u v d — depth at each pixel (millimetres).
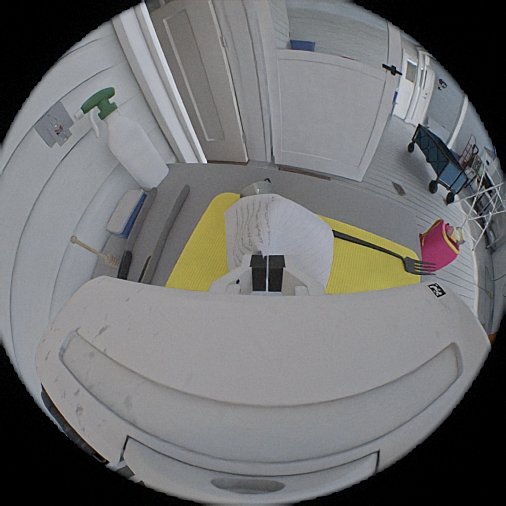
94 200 233
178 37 323
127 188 308
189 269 211
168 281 208
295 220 154
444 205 871
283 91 691
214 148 1294
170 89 243
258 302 52
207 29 288
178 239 239
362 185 1104
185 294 57
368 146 794
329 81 519
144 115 262
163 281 213
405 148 1309
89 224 235
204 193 271
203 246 222
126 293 54
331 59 372
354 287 169
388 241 183
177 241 238
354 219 211
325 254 175
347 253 188
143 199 272
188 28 261
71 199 176
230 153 1305
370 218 207
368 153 842
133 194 266
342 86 513
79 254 219
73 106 86
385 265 171
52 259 151
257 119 963
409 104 1304
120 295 53
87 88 86
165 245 238
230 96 788
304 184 249
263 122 988
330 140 908
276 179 261
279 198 200
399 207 206
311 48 796
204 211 254
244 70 611
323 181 248
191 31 291
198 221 247
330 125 801
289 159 1200
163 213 268
